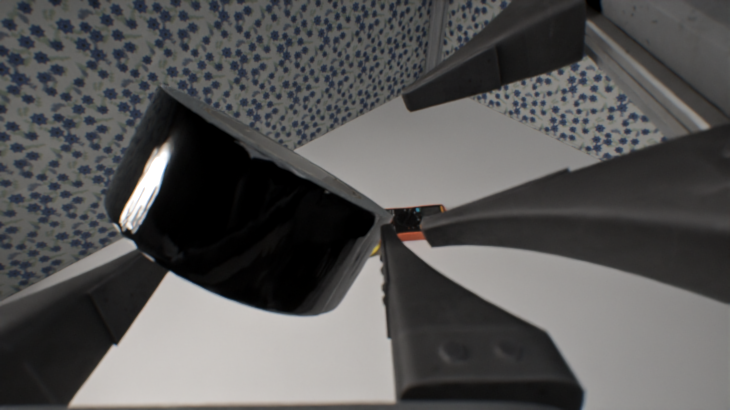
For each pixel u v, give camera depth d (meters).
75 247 0.601
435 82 0.149
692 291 0.078
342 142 0.802
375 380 0.455
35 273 0.583
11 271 0.557
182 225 0.104
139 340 0.512
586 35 0.132
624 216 0.074
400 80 0.892
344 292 0.145
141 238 0.107
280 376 0.466
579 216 0.079
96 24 0.448
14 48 0.413
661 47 0.101
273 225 0.106
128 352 0.501
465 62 0.142
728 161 0.068
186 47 0.531
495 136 0.782
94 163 0.543
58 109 0.474
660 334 0.472
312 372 0.467
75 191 0.548
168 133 0.107
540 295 0.520
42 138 0.482
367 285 0.549
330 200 0.110
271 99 0.680
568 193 0.083
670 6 0.095
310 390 0.452
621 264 0.084
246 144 0.101
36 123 0.468
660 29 0.099
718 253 0.066
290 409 0.050
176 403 0.451
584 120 0.695
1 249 0.529
